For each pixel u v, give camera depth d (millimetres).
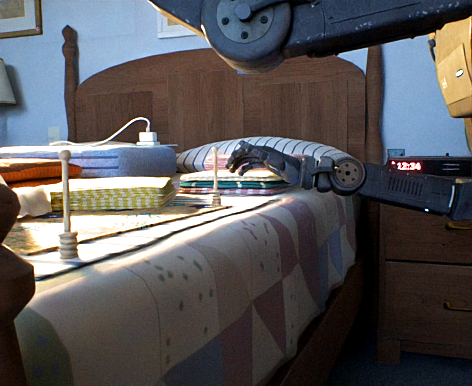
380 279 1793
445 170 1675
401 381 1675
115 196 923
